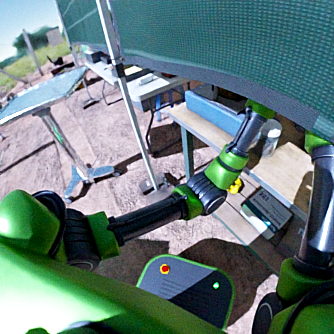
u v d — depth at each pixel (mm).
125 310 88
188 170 988
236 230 904
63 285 96
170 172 1510
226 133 597
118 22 462
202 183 453
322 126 175
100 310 85
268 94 230
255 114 365
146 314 90
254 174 468
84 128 2161
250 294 790
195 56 308
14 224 154
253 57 223
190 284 692
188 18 256
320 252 162
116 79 1275
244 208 912
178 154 1650
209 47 272
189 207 402
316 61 151
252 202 893
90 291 97
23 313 73
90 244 274
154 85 1086
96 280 125
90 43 925
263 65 216
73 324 74
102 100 2692
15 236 149
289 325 107
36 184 1542
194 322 107
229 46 243
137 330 77
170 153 1670
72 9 1007
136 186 1439
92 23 729
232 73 268
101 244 287
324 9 109
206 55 288
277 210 836
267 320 157
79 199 1383
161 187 1337
